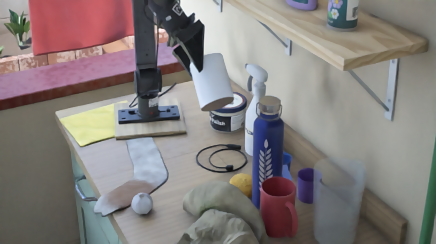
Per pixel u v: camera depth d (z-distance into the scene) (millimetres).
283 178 1409
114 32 3805
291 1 1346
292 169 1636
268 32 1735
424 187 1265
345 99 1464
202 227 1302
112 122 1863
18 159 1995
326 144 1571
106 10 3721
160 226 1420
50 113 1996
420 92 1228
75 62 2146
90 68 2098
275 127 1377
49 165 2058
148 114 1838
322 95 1549
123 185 1561
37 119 1981
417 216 1300
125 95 2107
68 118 1884
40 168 2045
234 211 1335
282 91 1724
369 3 1321
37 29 3568
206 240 1278
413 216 1312
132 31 3881
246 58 1883
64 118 1884
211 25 2066
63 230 2170
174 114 1867
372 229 1408
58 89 1969
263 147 1392
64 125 1844
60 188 2108
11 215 2051
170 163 1662
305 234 1394
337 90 1487
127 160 1675
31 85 1977
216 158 1686
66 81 2003
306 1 1319
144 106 1828
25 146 1992
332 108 1519
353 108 1442
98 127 1835
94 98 2055
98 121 1869
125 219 1442
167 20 1437
